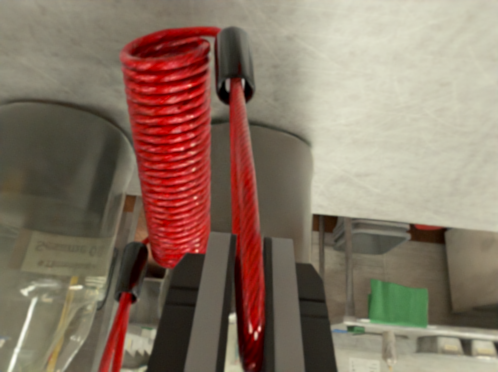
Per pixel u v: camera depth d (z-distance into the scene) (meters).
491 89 0.242
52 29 0.229
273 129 0.308
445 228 3.033
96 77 0.267
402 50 0.219
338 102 0.268
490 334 1.984
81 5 0.210
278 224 0.275
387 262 2.901
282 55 0.231
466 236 2.604
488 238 2.376
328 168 0.363
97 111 0.307
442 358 2.639
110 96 0.287
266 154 0.294
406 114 0.274
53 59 0.254
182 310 0.074
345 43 0.218
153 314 7.048
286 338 0.066
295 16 0.204
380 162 0.343
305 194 0.303
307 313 0.076
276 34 0.216
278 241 0.087
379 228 2.428
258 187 0.281
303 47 0.224
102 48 0.240
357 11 0.197
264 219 0.272
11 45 0.245
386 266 2.885
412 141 0.306
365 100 0.264
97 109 0.305
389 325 1.976
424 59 0.224
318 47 0.223
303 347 0.069
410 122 0.283
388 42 0.214
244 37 0.132
